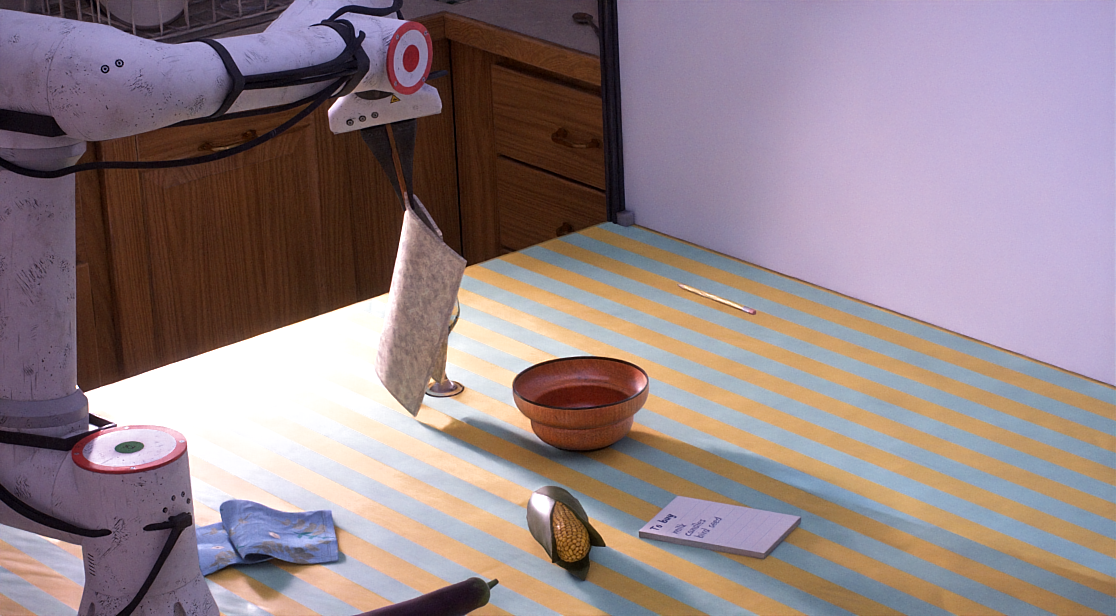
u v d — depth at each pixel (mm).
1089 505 3381
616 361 3652
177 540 3078
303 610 3228
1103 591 3183
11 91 3011
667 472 3517
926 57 3790
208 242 4514
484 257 4810
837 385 3736
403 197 3611
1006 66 3690
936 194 3841
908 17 3796
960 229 3825
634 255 4202
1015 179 3729
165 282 4488
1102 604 3156
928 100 3808
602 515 3415
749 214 4127
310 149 4593
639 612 3187
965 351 3819
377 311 4046
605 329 3946
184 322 4523
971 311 3848
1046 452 3520
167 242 4470
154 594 3079
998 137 3732
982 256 3807
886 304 3966
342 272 4685
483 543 3361
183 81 3002
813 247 4045
